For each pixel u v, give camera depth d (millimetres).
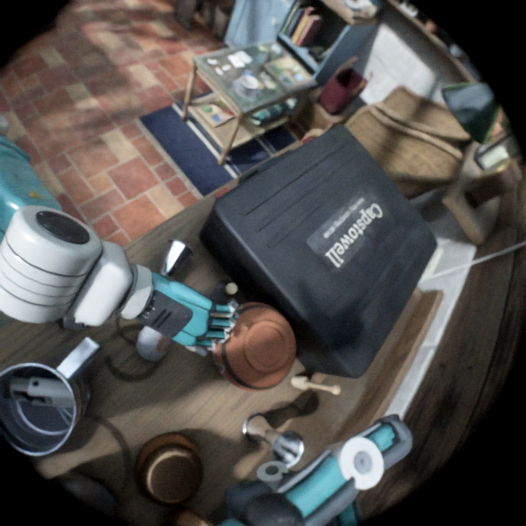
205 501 334
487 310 434
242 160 1696
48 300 149
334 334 357
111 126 1470
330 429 430
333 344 351
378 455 52
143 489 289
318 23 1521
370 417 416
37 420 294
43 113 1352
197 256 452
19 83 1355
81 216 1258
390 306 407
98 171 1359
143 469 298
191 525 263
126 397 350
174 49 1851
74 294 167
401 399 425
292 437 323
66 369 264
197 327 221
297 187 421
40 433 284
